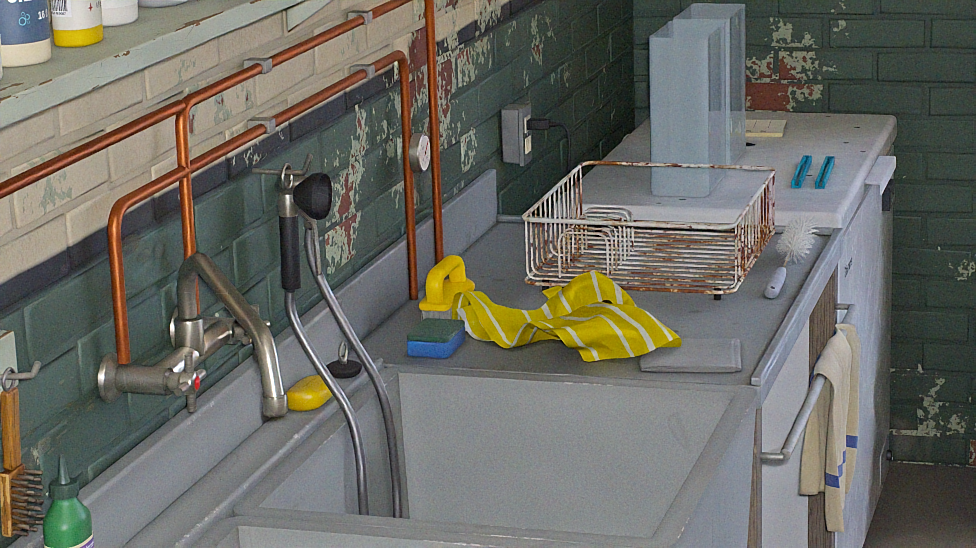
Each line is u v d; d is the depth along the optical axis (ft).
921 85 16.398
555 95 14.739
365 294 11.097
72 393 8.207
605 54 16.028
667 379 10.337
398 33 11.617
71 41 7.316
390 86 11.518
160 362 8.481
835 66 16.533
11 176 7.716
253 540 8.753
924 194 16.594
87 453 8.356
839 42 16.473
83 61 7.060
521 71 13.895
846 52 16.485
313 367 10.319
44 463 8.027
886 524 16.004
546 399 10.391
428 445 10.610
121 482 8.409
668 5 16.769
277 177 10.067
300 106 10.029
